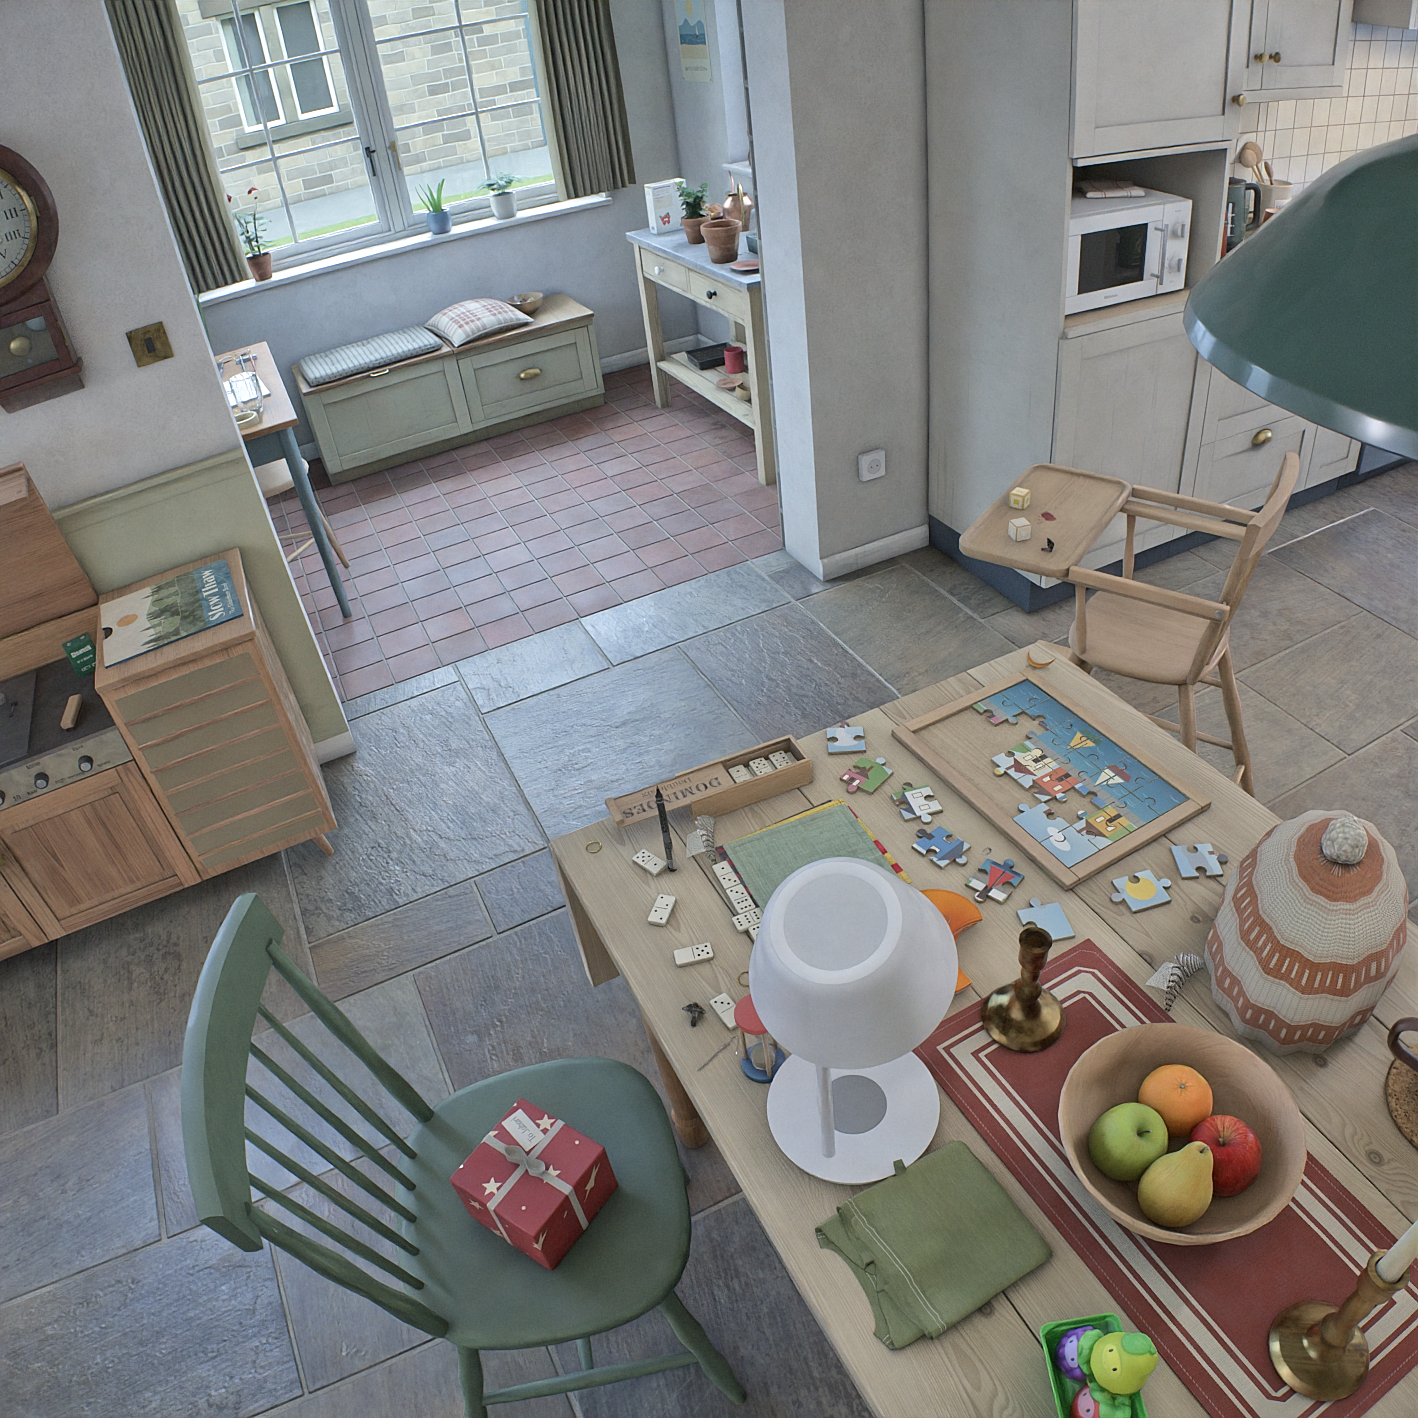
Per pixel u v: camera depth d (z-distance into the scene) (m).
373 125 4.225
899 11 2.522
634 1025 2.170
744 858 1.461
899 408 3.233
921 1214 1.033
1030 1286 0.970
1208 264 2.744
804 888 0.931
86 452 2.237
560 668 3.205
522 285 4.788
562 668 3.204
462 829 2.686
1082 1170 1.007
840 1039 0.910
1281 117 3.253
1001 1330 0.941
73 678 2.332
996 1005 1.213
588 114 4.386
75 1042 2.235
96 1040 2.236
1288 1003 1.086
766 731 2.877
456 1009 2.241
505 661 3.266
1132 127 2.337
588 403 4.832
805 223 2.754
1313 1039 1.104
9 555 2.173
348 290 4.439
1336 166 0.510
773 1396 1.570
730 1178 1.882
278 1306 1.738
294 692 2.804
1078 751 1.553
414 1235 1.379
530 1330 1.265
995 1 2.304
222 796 2.349
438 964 2.344
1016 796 1.500
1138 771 1.506
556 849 1.515
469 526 4.020
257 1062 2.166
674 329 5.260
